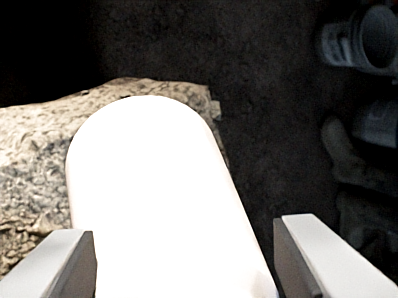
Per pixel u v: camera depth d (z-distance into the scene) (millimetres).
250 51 1529
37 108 344
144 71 1337
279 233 92
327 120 1729
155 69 1355
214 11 1435
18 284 72
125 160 123
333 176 1828
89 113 316
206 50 1438
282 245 90
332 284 66
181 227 99
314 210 1800
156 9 1328
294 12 1609
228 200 117
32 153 279
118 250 98
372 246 2022
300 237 86
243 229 109
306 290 71
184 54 1398
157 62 1355
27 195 279
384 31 1619
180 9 1370
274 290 101
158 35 1344
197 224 100
